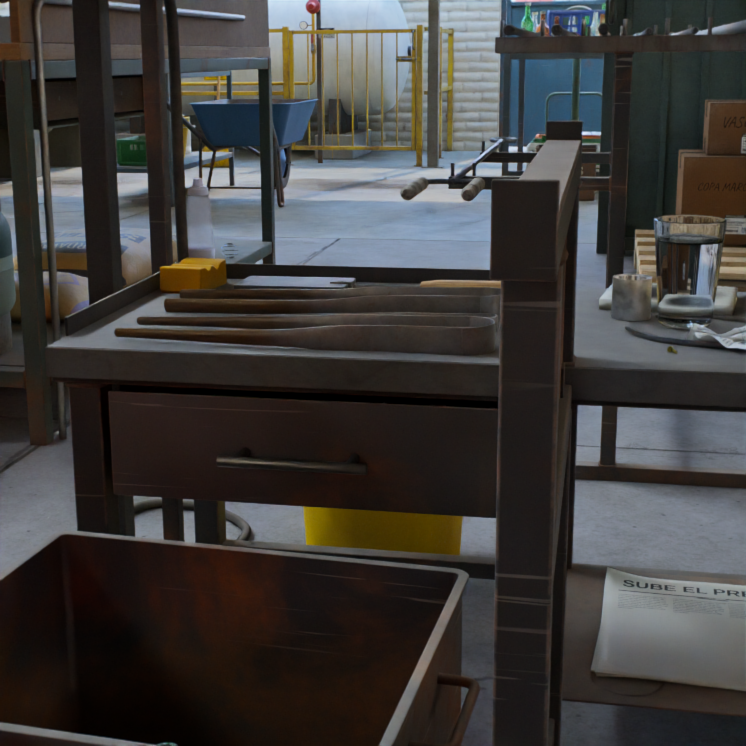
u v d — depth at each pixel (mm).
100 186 1832
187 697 1364
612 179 2372
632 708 1636
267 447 1360
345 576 1281
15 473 2585
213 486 1383
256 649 1328
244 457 1326
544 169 991
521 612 853
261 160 4534
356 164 9846
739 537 2210
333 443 1344
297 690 1326
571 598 1664
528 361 813
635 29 5109
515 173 7636
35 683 1319
